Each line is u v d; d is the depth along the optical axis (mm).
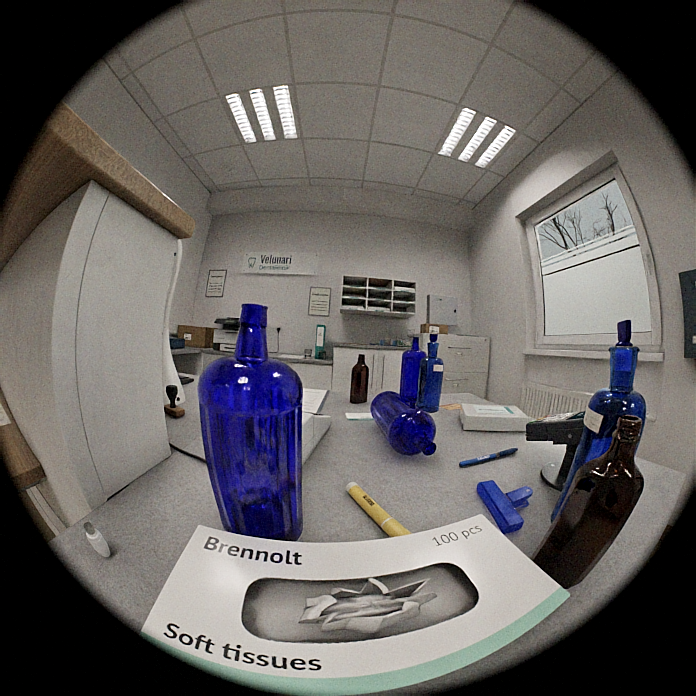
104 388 127
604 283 813
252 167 1775
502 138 1141
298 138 1441
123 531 65
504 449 323
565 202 1015
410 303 2110
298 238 2374
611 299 764
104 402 124
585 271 972
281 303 2336
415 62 640
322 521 176
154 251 196
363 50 587
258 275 2329
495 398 1848
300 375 1871
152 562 55
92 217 89
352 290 2209
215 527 131
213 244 2303
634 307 582
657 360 359
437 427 470
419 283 2444
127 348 167
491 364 1991
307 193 2180
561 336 1212
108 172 78
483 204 2060
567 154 760
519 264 1594
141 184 127
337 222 2411
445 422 502
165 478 171
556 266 1262
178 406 414
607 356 709
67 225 66
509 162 1350
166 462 203
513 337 1688
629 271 595
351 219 2423
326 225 2401
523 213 1476
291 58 620
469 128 1127
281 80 801
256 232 2345
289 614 51
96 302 117
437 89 833
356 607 52
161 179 1231
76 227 73
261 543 96
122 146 628
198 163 1518
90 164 55
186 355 1800
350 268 2399
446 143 1374
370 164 1807
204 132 1136
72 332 88
